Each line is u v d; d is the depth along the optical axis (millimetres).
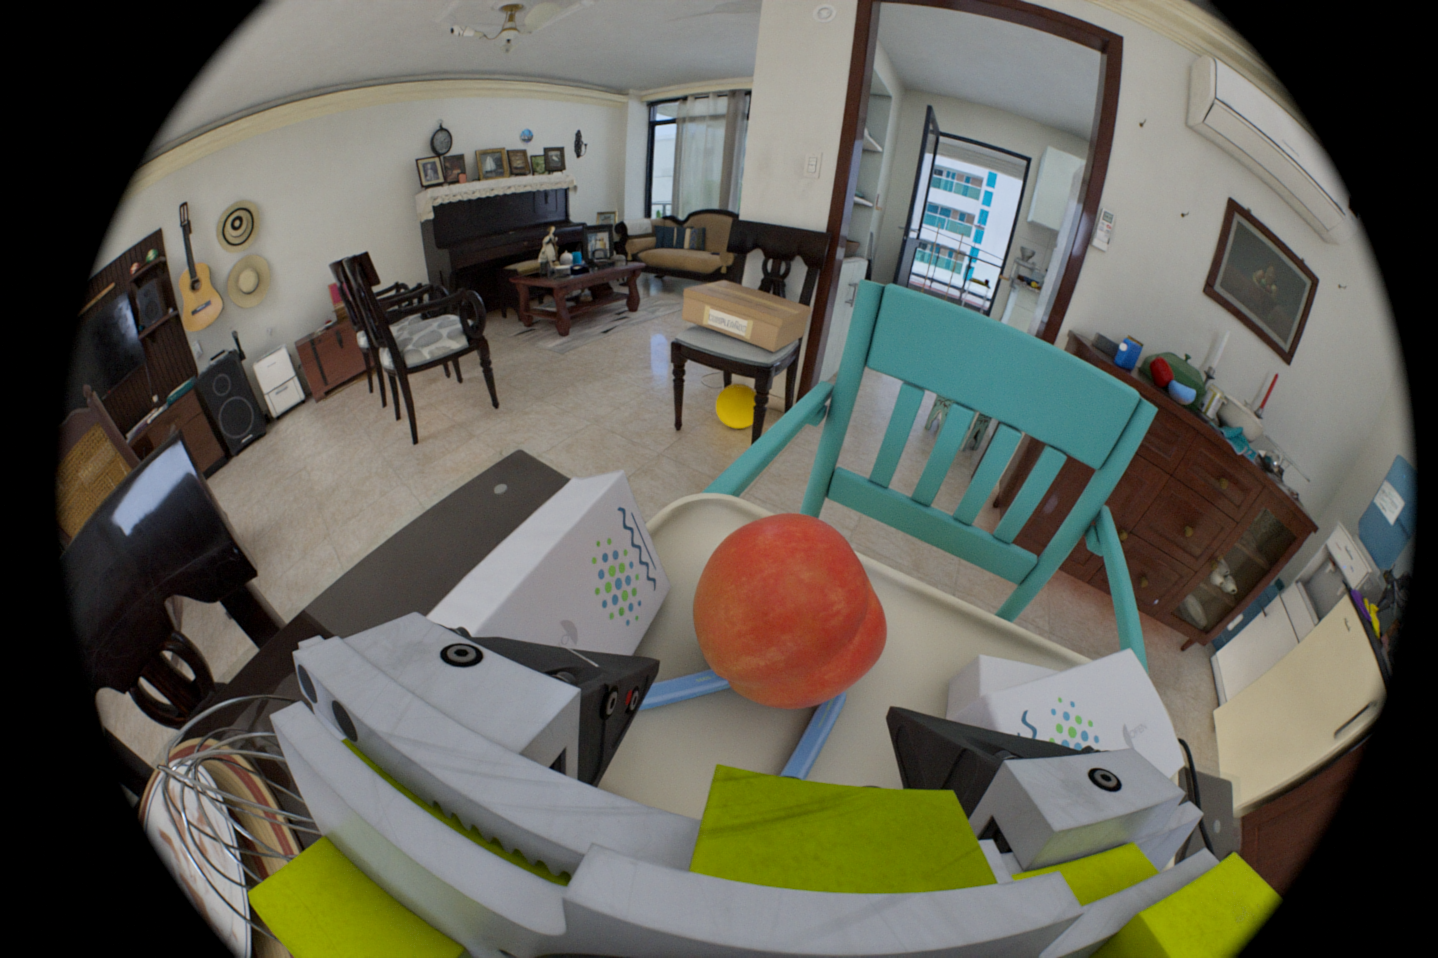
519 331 2769
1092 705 101
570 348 2490
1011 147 2040
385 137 1493
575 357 2383
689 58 2128
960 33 1018
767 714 168
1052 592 1223
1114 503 934
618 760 144
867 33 774
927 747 81
